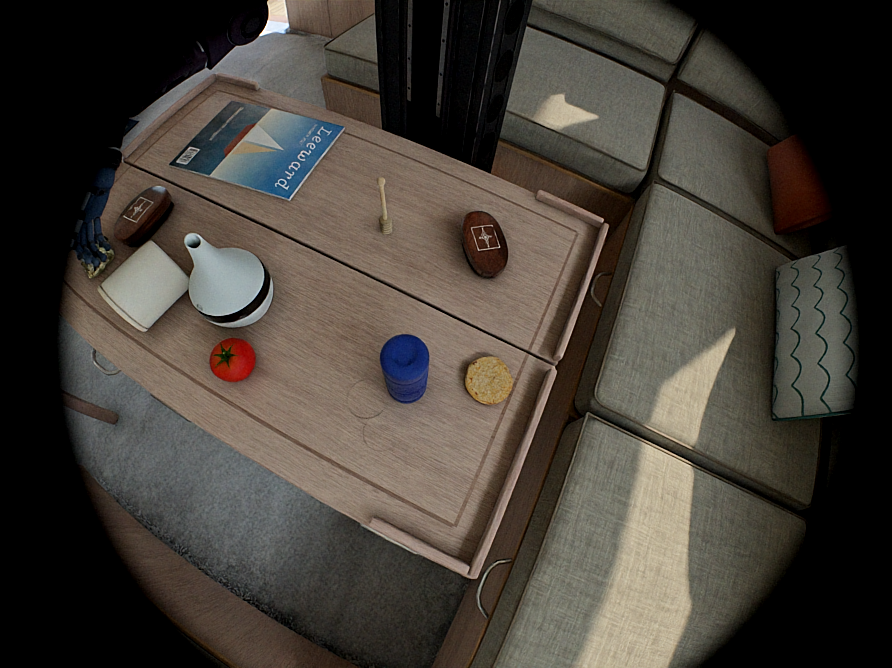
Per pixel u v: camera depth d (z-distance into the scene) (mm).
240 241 544
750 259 774
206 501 840
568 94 926
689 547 513
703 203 846
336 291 529
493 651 452
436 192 626
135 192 561
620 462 559
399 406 475
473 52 527
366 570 831
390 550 856
